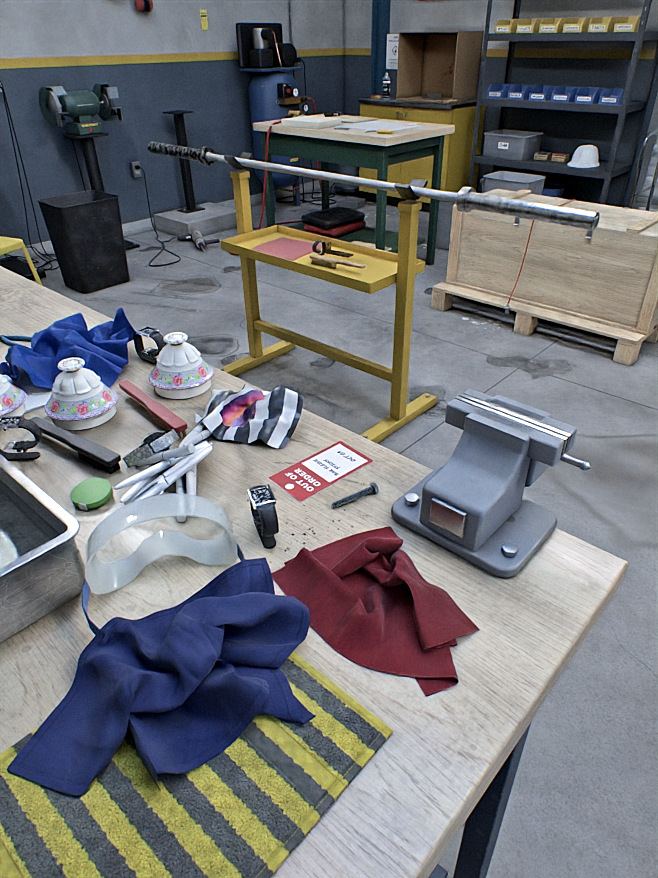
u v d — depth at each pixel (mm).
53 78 4274
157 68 4792
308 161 6310
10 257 4417
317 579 643
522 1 4878
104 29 4405
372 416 2668
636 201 4853
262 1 5260
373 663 575
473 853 1018
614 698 1531
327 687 551
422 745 511
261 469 837
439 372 3009
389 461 850
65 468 842
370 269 2395
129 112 4753
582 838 1267
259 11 5273
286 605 587
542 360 3110
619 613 1754
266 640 592
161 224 5179
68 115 4220
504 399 742
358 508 766
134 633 564
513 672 568
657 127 4527
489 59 5230
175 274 4278
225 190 5677
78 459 860
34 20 4066
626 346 3019
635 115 4686
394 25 5668
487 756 503
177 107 5032
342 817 465
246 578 620
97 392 926
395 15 5622
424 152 3942
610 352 3180
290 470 833
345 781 482
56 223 3751
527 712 538
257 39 5028
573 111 4962
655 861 1231
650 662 1617
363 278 2307
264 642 589
